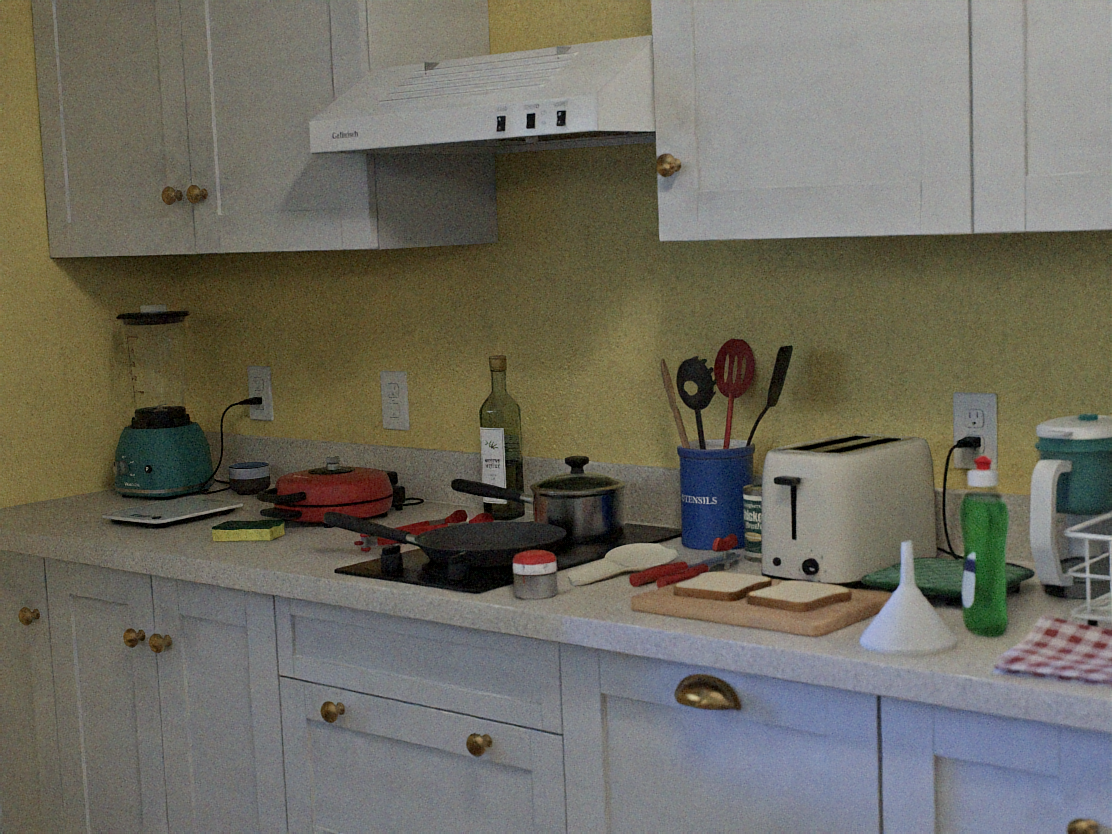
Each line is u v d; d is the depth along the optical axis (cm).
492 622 243.1
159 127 326.6
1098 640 201.6
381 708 265.9
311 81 298.5
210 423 376.8
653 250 294.8
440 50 303.2
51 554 311.7
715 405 290.2
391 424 339.9
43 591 321.9
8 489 348.3
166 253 328.3
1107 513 222.2
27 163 348.3
